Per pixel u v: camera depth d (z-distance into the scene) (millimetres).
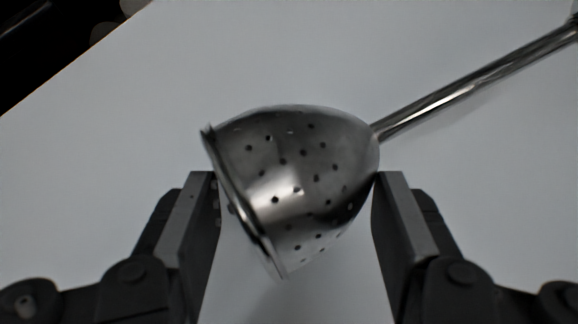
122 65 205
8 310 68
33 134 192
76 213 183
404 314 91
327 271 184
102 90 200
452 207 196
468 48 220
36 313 69
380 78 212
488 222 195
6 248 177
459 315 68
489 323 66
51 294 72
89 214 184
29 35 312
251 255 183
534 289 187
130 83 202
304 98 206
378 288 183
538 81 218
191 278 89
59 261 177
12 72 996
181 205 98
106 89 200
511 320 73
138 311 69
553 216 198
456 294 72
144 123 197
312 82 209
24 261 177
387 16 223
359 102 207
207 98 203
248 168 91
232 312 176
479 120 209
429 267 77
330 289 182
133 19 212
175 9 215
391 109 208
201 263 98
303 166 92
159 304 70
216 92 204
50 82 200
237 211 88
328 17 220
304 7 221
